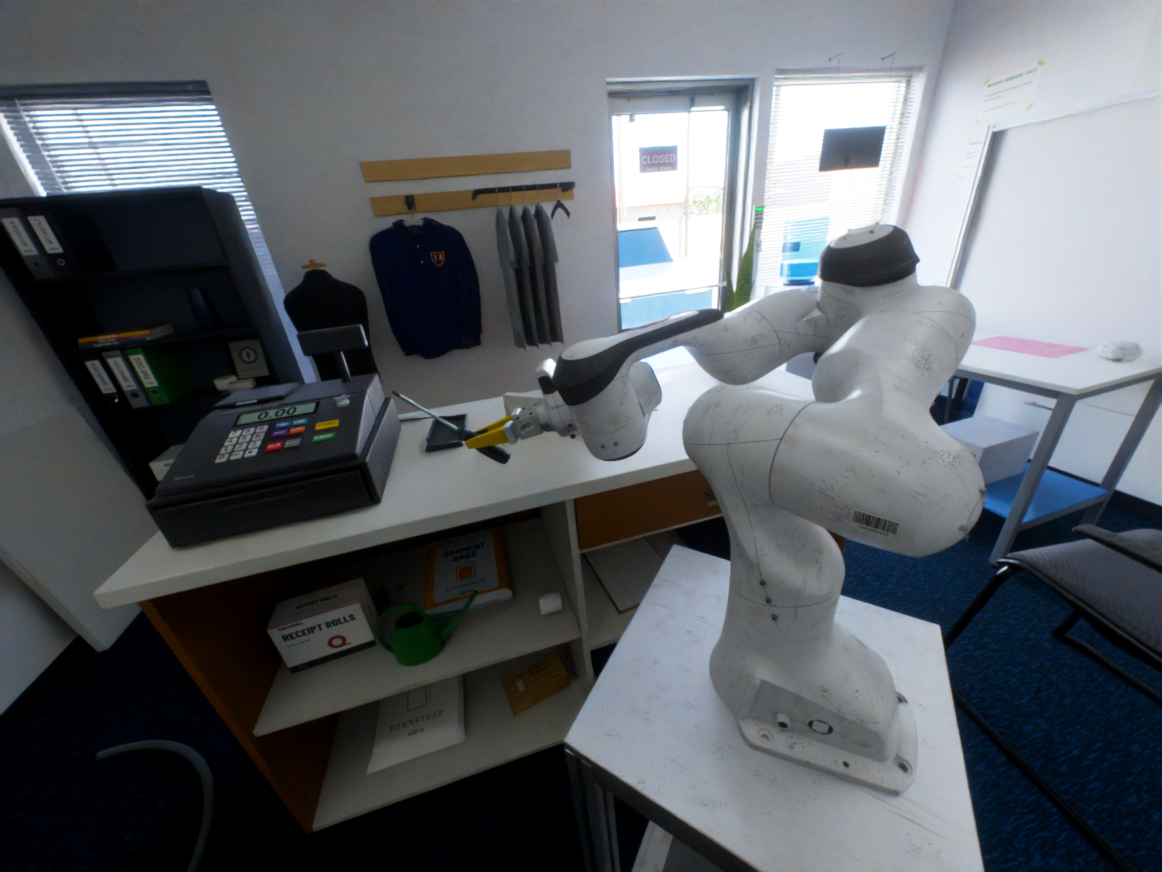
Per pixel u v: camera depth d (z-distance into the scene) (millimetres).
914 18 2557
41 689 1576
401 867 1033
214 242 2026
